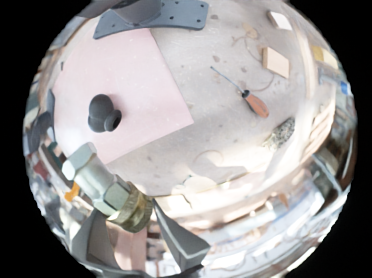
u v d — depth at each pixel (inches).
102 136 6.74
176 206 13.04
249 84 5.93
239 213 118.66
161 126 6.97
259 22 2.99
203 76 5.57
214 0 2.24
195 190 11.59
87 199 11.88
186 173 9.72
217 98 6.36
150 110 6.31
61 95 3.67
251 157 9.70
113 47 3.60
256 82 5.85
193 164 9.14
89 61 3.48
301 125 8.47
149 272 96.36
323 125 8.31
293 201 186.75
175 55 4.74
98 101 4.09
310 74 4.17
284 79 5.57
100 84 4.72
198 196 11.76
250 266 82.64
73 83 3.79
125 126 6.62
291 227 122.77
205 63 5.14
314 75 4.06
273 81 5.75
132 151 7.82
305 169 95.83
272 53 4.06
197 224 132.16
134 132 6.96
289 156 11.38
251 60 4.99
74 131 5.92
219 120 7.18
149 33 3.67
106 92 5.13
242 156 9.41
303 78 5.20
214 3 2.46
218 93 6.18
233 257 141.18
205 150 8.44
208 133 7.64
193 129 7.35
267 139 8.41
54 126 4.73
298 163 14.04
